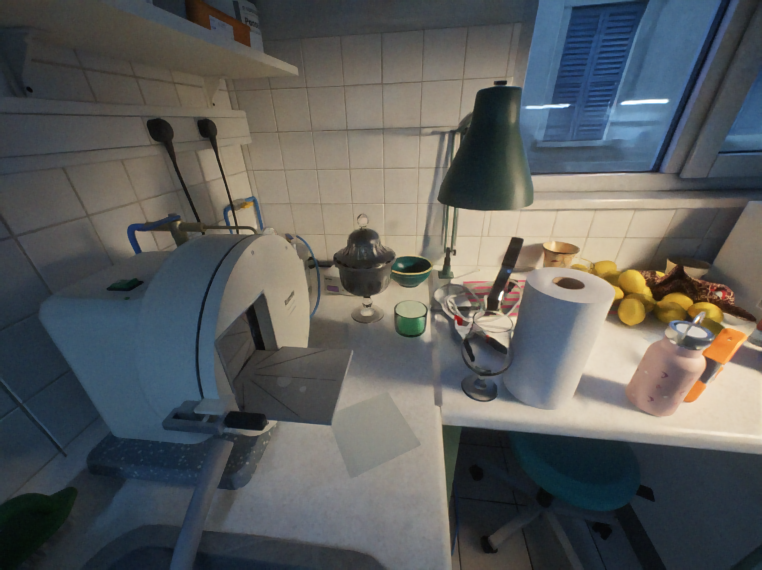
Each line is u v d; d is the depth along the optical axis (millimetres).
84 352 403
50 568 379
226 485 436
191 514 376
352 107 871
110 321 371
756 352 670
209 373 331
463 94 824
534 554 1090
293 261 532
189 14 508
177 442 477
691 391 555
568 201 895
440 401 577
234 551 384
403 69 813
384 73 822
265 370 438
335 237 1076
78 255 512
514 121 418
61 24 381
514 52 768
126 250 594
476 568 1061
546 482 849
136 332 340
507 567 1061
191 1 501
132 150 547
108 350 395
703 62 813
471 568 1061
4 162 382
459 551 1104
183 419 339
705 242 934
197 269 360
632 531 1101
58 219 482
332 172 967
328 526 405
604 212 927
